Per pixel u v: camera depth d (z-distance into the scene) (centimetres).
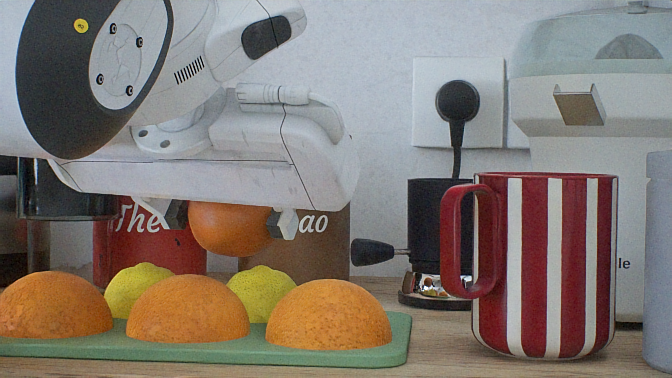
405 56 100.9
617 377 58.1
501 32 99.7
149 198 73.2
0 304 64.7
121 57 50.0
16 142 49.1
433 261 82.1
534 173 68.4
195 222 73.6
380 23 101.1
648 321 60.9
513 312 61.5
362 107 101.6
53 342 62.0
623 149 72.4
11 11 46.8
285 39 63.1
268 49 62.8
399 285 95.3
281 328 62.1
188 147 64.8
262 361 60.3
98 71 48.7
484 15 99.8
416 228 82.9
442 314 79.3
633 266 72.4
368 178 101.8
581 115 70.7
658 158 59.7
